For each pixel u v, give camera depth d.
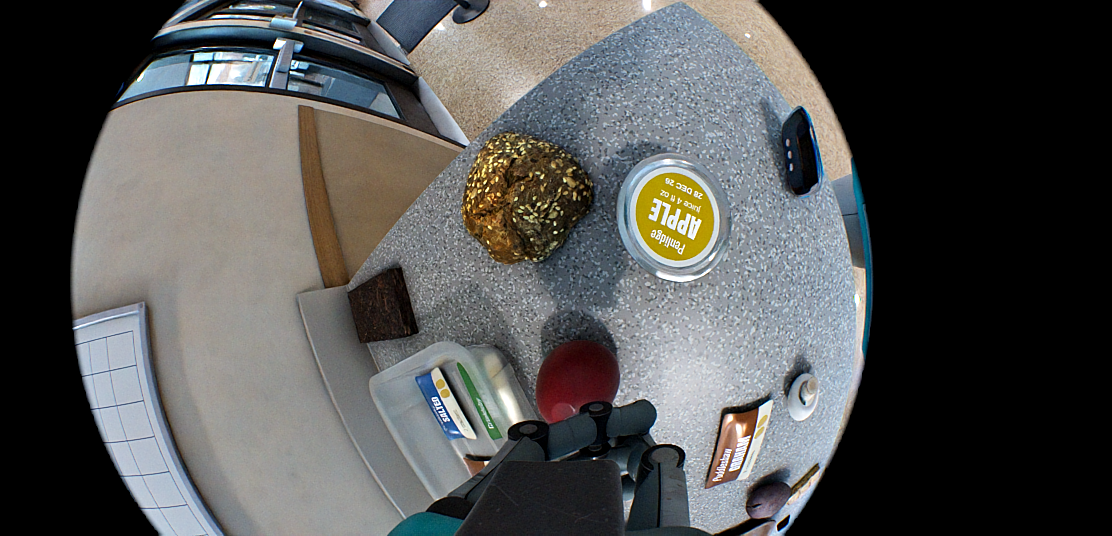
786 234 0.075
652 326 0.161
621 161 0.158
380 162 0.688
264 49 0.565
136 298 0.117
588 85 0.157
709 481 0.108
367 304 0.354
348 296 0.390
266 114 0.425
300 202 0.438
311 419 0.291
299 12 0.961
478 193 0.195
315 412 0.301
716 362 0.126
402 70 1.319
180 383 0.153
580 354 0.159
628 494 0.065
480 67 1.151
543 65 0.942
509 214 0.184
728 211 0.086
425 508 0.311
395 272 0.315
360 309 0.369
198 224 0.247
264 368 0.274
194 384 0.173
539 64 0.952
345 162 0.581
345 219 0.509
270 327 0.308
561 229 0.186
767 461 0.064
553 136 0.187
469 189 0.204
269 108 0.437
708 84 0.090
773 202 0.080
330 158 0.546
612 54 0.134
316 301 0.374
